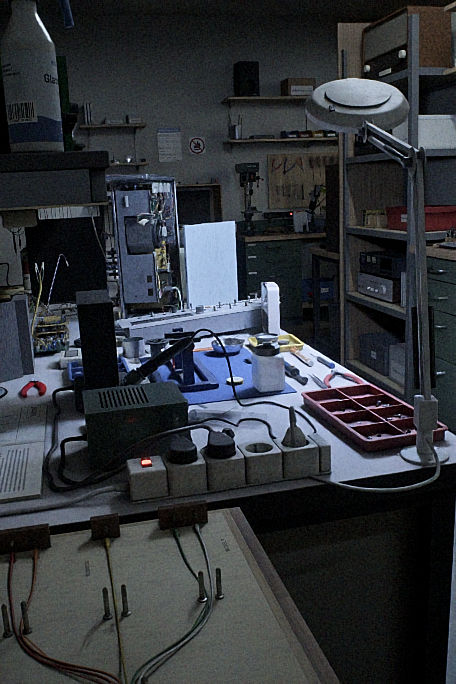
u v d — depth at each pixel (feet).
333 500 2.952
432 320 3.088
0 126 2.596
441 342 9.763
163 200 7.039
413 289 10.519
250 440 3.475
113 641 1.857
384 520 3.249
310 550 3.181
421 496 3.126
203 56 18.661
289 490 2.886
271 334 4.301
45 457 3.367
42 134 2.422
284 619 1.924
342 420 3.636
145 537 2.423
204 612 1.962
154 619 1.948
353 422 3.629
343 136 12.349
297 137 19.110
